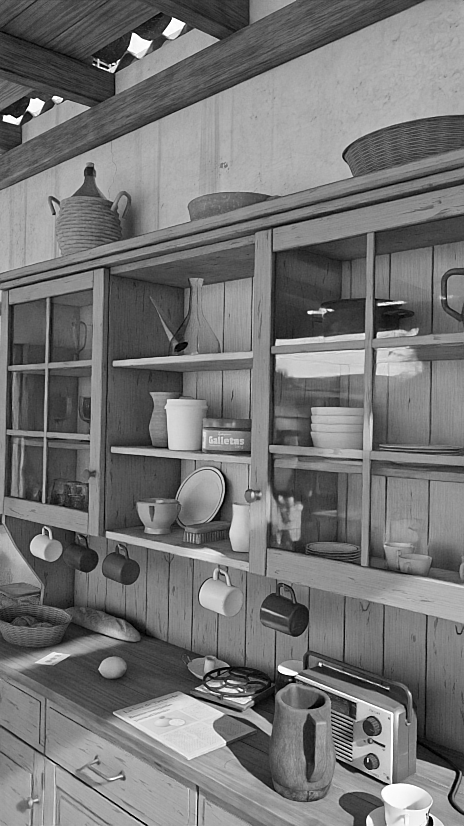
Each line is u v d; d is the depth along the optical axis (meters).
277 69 1.953
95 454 1.984
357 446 1.527
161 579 2.240
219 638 2.049
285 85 1.932
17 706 1.964
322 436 1.536
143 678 1.912
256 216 1.534
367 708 1.406
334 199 1.397
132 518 2.050
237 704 1.697
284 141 1.930
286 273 1.611
